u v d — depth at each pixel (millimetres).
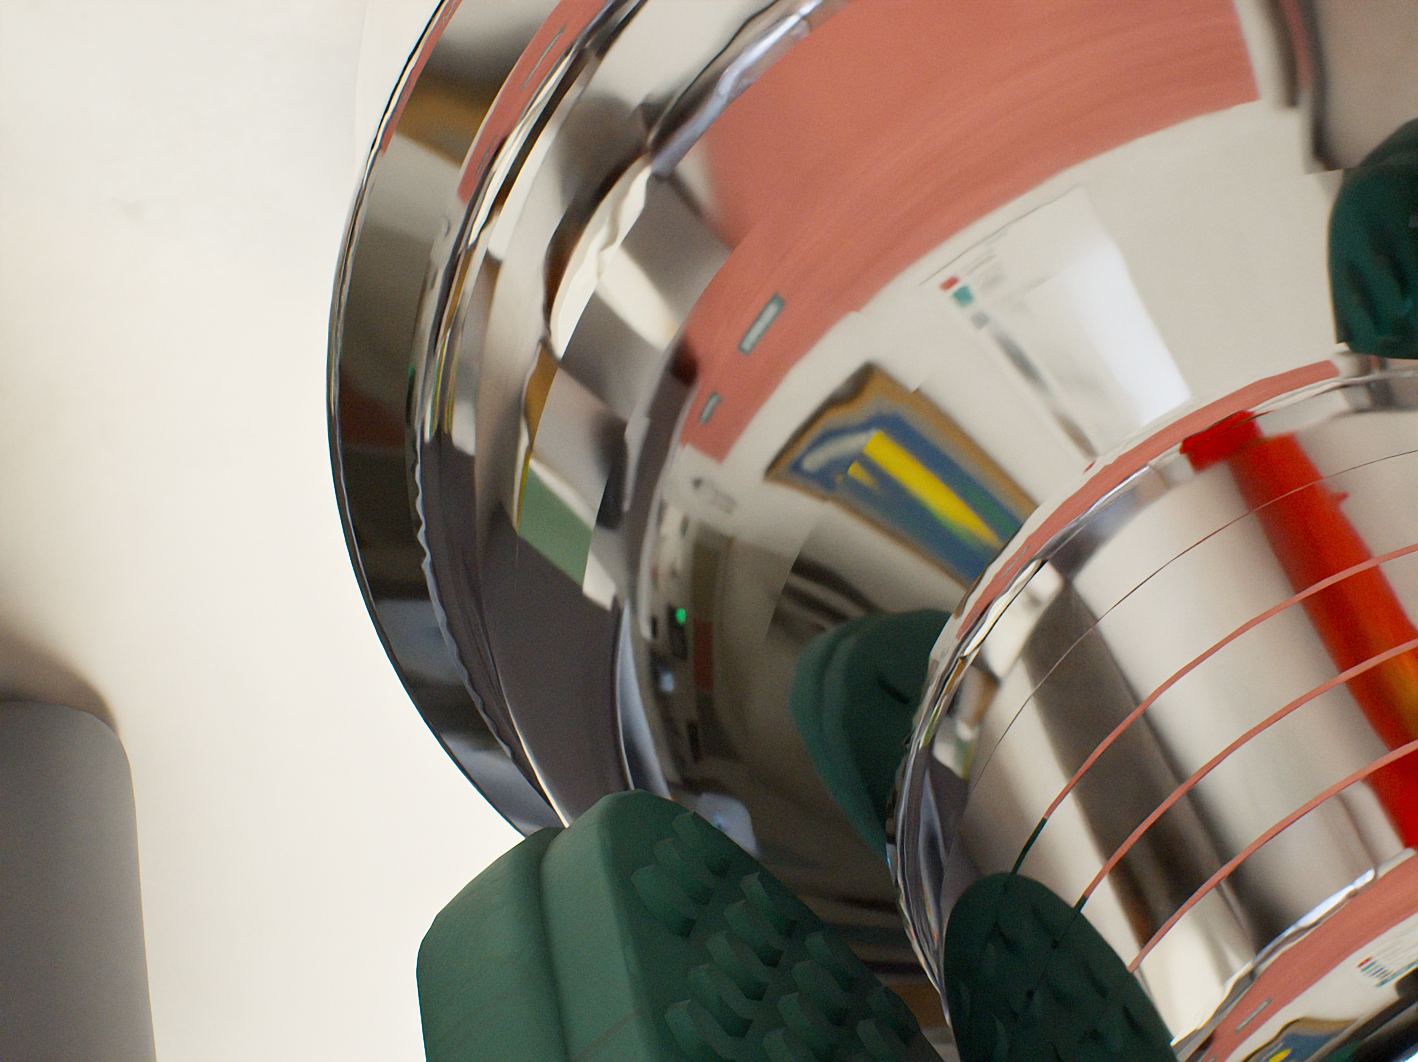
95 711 320
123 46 276
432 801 334
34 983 263
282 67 280
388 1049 356
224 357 297
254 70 279
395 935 345
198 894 337
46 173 282
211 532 309
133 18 274
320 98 282
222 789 329
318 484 308
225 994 347
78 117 279
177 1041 350
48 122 279
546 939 91
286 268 292
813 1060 92
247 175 286
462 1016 90
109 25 274
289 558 312
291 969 346
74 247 287
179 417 300
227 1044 352
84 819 292
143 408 299
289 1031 352
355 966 347
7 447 299
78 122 280
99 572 310
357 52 280
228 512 308
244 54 278
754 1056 89
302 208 289
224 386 299
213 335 295
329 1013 351
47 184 283
